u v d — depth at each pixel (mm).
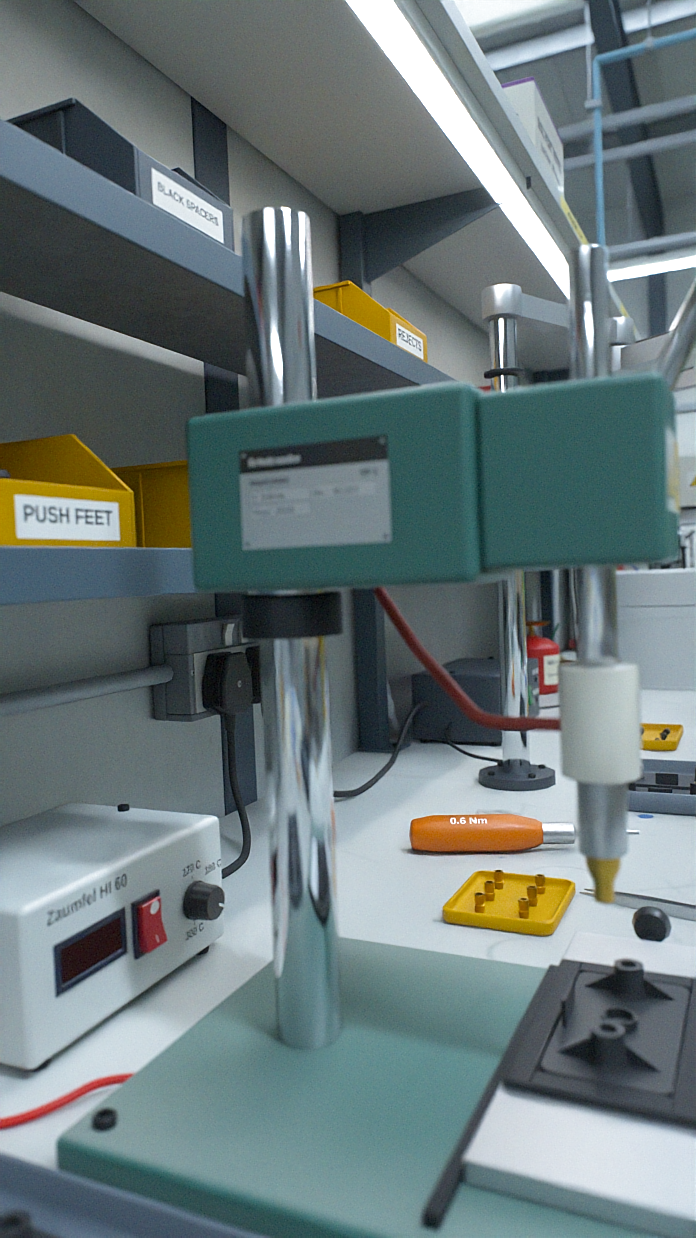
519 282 1454
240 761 920
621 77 5670
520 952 545
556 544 337
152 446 801
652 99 6485
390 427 359
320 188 1068
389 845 767
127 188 503
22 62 666
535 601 2142
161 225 513
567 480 334
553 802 884
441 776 1014
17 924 418
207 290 609
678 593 1608
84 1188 322
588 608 354
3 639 640
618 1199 295
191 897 529
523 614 954
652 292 7778
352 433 366
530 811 855
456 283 1446
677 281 7786
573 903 620
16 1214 304
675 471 353
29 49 673
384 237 1140
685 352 380
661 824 796
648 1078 355
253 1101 374
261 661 415
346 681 1164
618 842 355
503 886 647
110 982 472
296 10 729
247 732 934
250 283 402
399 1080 385
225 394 906
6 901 429
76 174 450
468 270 1385
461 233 1231
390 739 1248
